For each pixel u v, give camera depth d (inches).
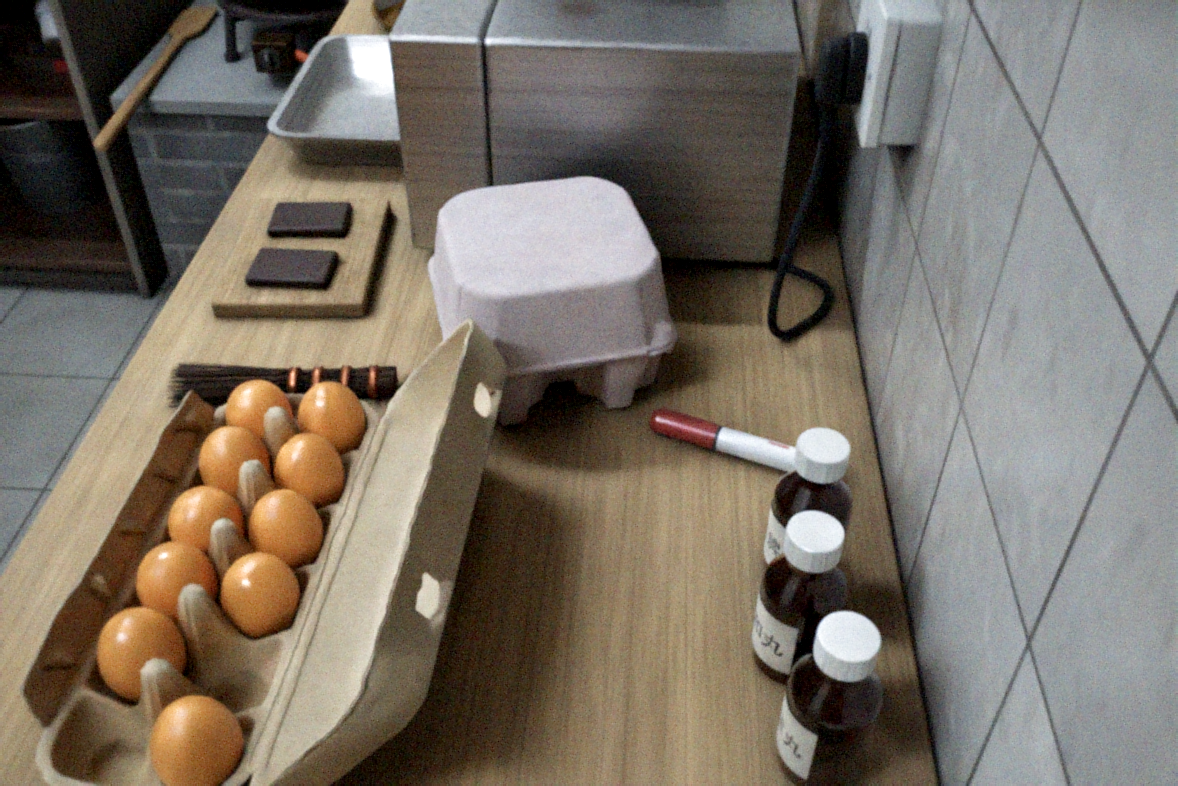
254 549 25.39
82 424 80.37
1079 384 16.44
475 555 27.17
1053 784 16.72
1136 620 14.21
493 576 26.67
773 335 33.12
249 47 86.78
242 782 21.25
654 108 32.44
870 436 30.47
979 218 21.87
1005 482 19.57
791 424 30.83
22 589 26.33
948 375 23.58
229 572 23.89
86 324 89.45
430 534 21.47
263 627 23.93
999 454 19.97
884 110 26.93
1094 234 16.15
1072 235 16.99
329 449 26.78
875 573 26.78
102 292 92.81
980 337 21.44
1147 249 14.40
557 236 29.84
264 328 34.09
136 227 88.74
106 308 91.11
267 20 80.95
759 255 35.50
